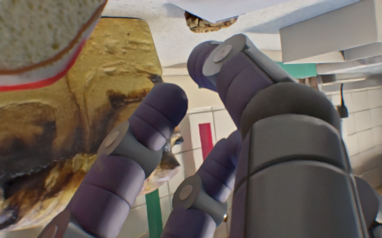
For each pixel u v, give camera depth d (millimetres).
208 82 123
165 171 257
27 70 81
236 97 89
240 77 93
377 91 1493
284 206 55
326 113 73
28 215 214
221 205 157
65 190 220
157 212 614
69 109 236
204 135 708
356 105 1339
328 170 60
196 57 132
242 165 68
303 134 65
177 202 157
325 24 330
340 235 52
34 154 219
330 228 52
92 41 245
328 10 321
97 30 246
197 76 131
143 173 134
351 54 448
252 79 88
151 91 143
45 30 84
